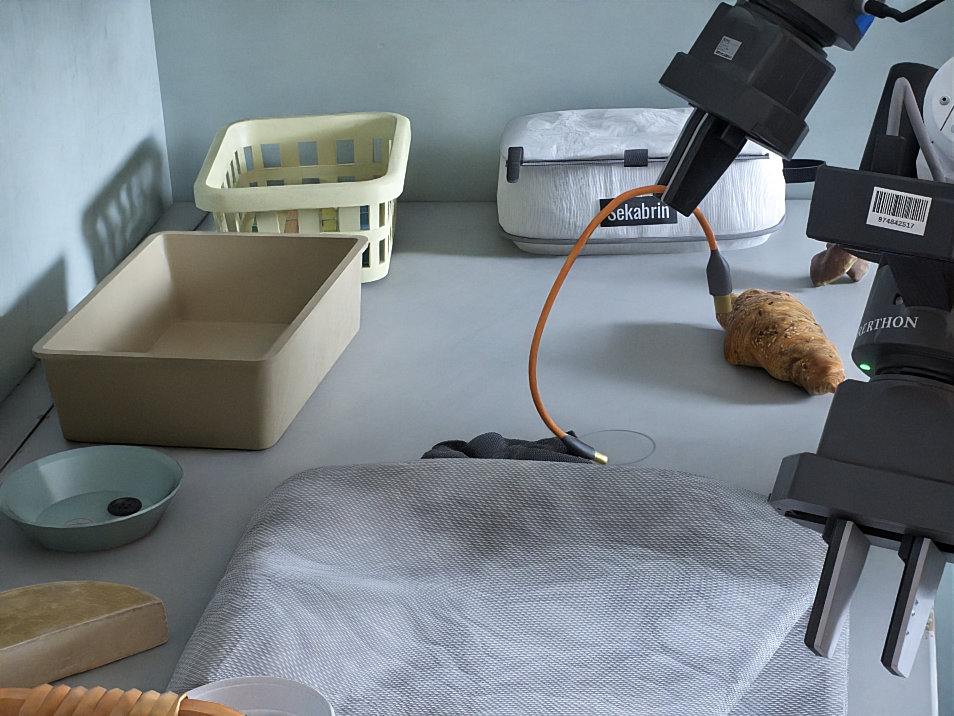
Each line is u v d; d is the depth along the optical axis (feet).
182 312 5.687
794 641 4.002
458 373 5.301
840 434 3.489
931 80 3.542
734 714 3.806
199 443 4.984
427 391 5.215
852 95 6.172
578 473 4.378
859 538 3.498
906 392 3.456
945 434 3.421
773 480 4.681
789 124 4.470
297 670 3.843
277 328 5.597
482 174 6.428
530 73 6.293
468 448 4.780
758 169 5.851
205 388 4.913
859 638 4.070
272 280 5.605
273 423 4.946
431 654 3.988
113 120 6.090
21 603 4.182
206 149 6.532
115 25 6.100
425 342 5.490
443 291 5.800
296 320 5.040
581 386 5.188
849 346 5.308
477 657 3.971
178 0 6.374
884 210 3.193
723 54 4.589
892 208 3.188
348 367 5.375
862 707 3.856
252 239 5.585
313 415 5.128
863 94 6.166
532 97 6.318
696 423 4.963
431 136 6.409
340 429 5.049
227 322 5.655
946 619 6.730
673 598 4.119
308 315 5.065
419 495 4.345
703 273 5.806
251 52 6.399
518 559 4.266
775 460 4.768
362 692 3.871
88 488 4.797
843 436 3.486
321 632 3.933
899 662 3.375
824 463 3.473
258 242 5.584
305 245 5.557
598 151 5.862
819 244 5.951
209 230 6.350
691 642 3.974
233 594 3.986
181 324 5.661
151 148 6.412
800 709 3.795
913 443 3.436
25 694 2.115
